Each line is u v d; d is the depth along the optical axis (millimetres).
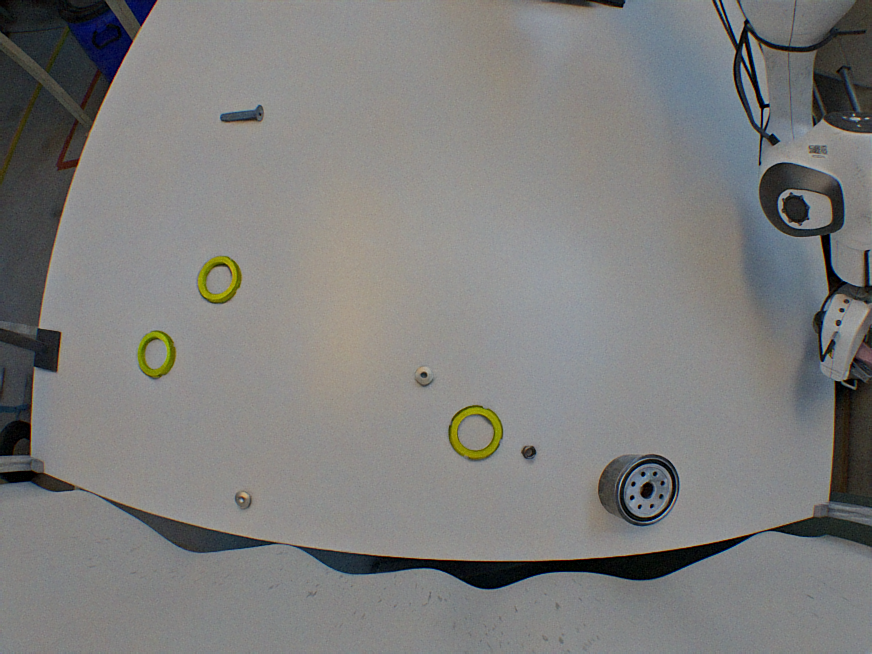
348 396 562
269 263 597
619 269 595
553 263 596
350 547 524
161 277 595
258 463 545
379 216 610
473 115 643
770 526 515
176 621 245
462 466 545
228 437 551
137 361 570
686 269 595
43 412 551
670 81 665
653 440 549
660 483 482
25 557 283
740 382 562
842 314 399
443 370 569
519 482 541
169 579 364
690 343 574
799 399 555
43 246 1595
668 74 668
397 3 696
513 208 612
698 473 538
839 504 480
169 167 632
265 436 552
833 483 1367
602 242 603
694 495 532
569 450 548
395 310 584
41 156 1706
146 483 535
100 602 265
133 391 561
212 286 591
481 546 524
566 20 689
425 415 558
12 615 230
